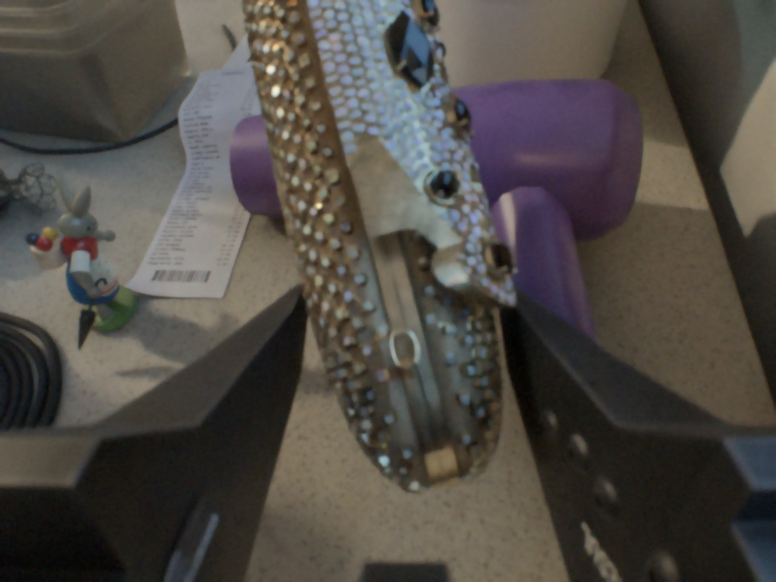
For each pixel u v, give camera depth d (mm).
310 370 259
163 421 76
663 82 405
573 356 90
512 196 247
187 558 73
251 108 347
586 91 243
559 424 92
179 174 366
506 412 239
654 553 63
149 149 387
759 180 304
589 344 94
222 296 292
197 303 291
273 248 314
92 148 386
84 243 248
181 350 271
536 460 106
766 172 298
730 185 339
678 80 442
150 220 337
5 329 281
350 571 201
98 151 388
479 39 351
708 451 53
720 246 295
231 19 523
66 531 54
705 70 390
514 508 213
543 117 240
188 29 514
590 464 81
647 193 326
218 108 351
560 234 234
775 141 291
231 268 305
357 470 226
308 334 273
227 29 499
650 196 324
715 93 371
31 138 408
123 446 58
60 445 53
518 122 241
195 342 274
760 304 292
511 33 342
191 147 363
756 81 316
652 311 269
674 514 60
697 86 403
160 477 66
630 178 240
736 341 255
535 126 239
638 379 83
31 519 53
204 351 270
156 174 367
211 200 345
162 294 294
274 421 106
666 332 261
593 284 283
